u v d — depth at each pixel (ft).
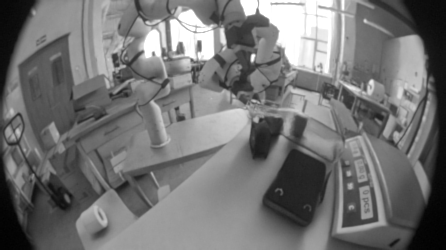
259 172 0.958
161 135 2.008
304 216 0.522
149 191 3.644
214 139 2.204
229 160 1.084
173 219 0.648
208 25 1.158
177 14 1.150
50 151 2.495
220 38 18.349
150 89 1.628
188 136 2.292
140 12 0.929
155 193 3.608
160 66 1.719
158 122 1.897
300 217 0.532
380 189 0.313
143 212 2.982
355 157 0.679
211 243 0.538
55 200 1.434
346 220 0.384
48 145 2.489
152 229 0.572
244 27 0.878
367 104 4.092
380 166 0.386
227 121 2.722
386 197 0.222
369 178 0.438
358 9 5.059
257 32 1.602
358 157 0.650
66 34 2.684
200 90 13.333
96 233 0.854
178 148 2.014
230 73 1.563
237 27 0.887
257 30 1.571
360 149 0.684
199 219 0.661
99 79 2.627
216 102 10.151
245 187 0.852
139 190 1.792
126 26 1.037
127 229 0.530
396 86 3.632
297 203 0.603
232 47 0.965
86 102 2.489
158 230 0.574
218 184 0.883
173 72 3.639
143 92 1.561
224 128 2.493
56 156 2.571
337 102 2.010
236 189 0.842
